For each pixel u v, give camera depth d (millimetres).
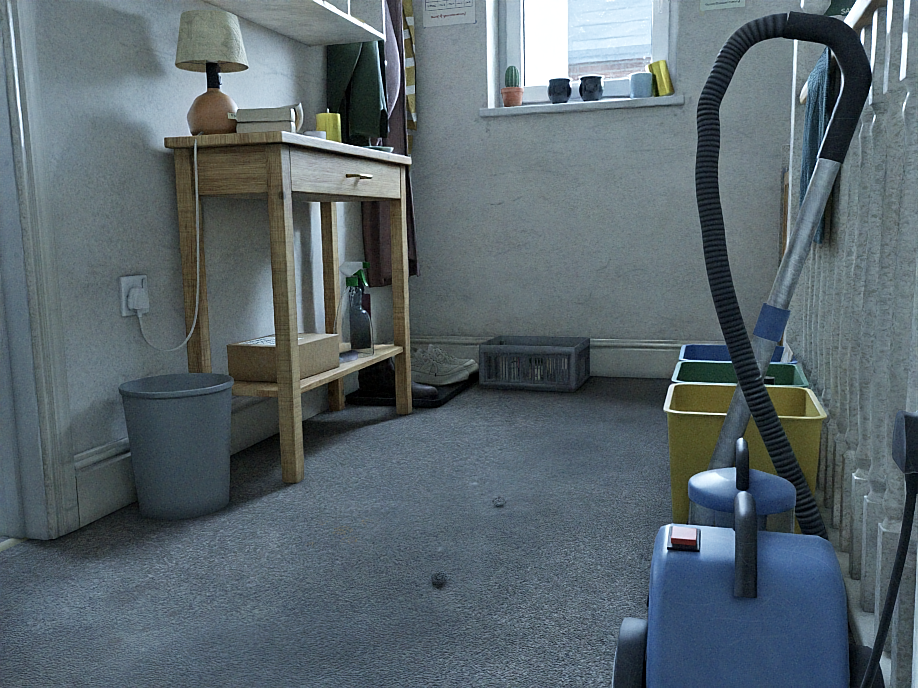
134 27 1869
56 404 1646
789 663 827
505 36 3387
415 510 1773
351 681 1113
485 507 1783
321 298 2762
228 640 1232
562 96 3212
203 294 2011
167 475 1733
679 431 1519
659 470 2022
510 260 3330
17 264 1585
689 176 3091
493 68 3338
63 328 1683
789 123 2970
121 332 1844
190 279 1989
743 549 848
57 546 1620
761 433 1234
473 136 3307
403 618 1287
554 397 2898
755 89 2987
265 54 2399
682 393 1773
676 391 1766
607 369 3257
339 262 2888
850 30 1214
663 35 3191
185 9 2043
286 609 1327
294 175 1939
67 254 1689
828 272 1691
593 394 2935
